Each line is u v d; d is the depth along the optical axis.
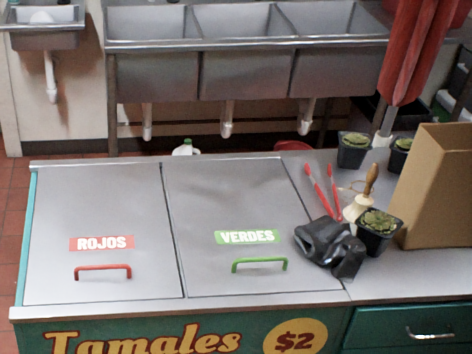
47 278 1.258
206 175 1.571
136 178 1.559
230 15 2.708
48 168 1.597
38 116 3.144
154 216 1.430
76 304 1.201
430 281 1.252
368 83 2.526
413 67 1.493
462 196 1.233
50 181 1.548
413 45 1.454
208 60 2.401
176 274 1.269
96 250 1.330
